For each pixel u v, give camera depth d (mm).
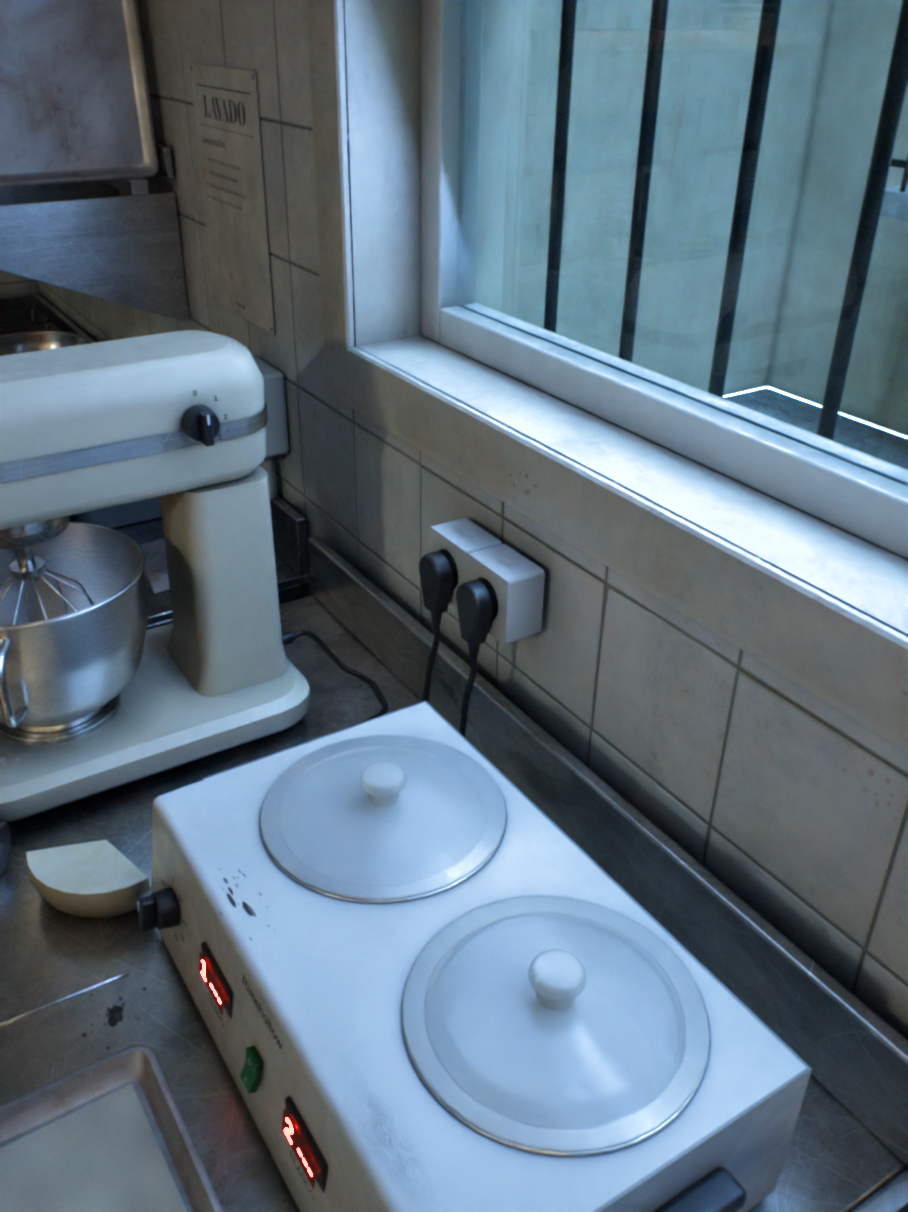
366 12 997
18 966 843
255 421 983
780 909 787
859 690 658
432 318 1152
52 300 2353
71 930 877
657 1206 580
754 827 788
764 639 717
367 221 1090
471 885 740
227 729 1054
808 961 747
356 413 1186
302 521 1384
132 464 934
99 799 1021
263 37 1138
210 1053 775
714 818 825
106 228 1459
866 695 654
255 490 1020
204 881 743
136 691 1097
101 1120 724
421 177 1097
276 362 1344
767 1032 636
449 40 1011
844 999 719
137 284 1514
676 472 843
